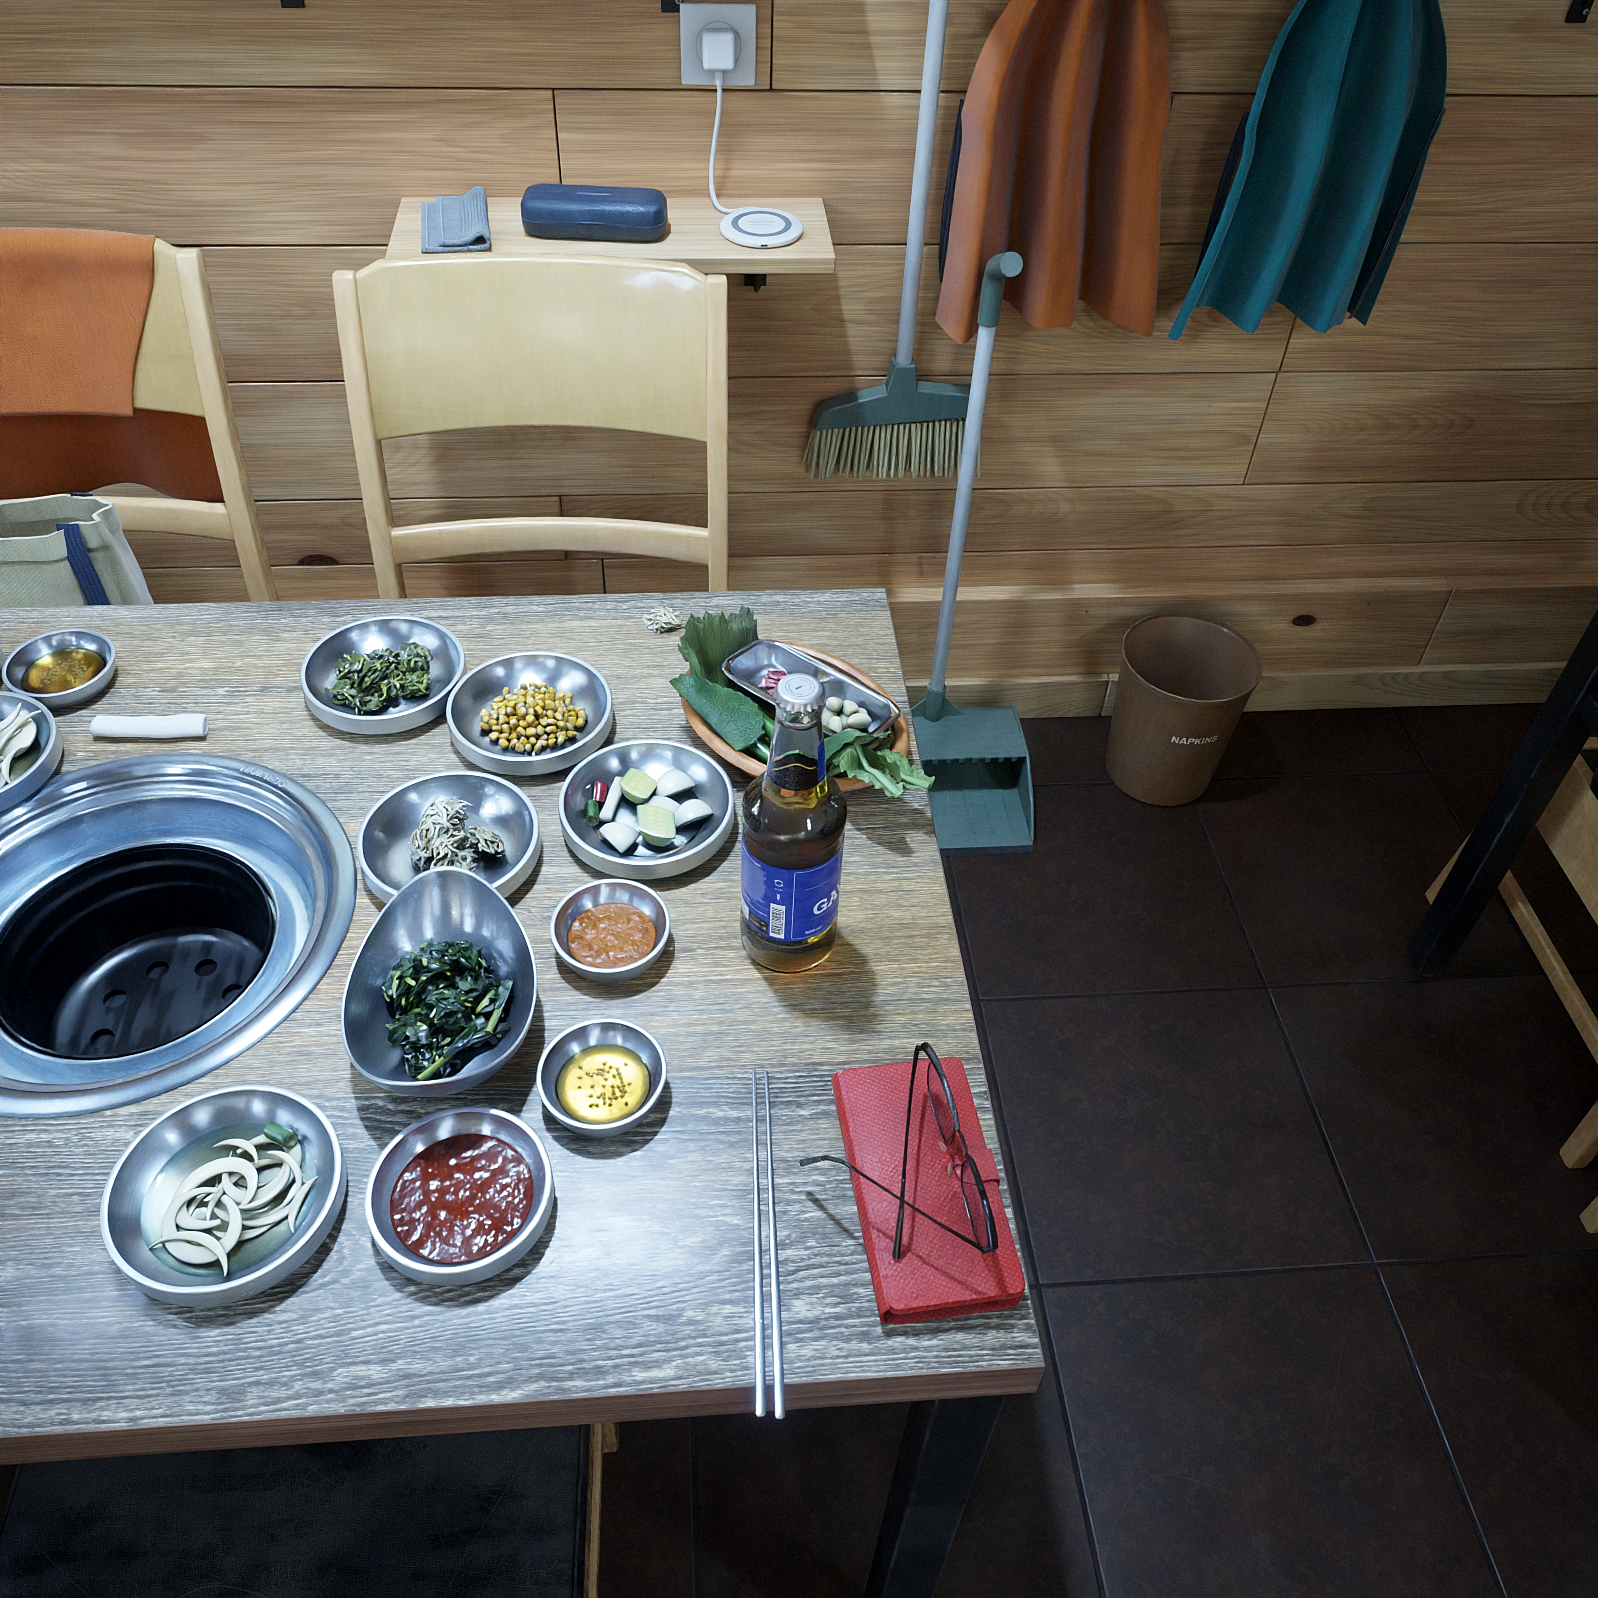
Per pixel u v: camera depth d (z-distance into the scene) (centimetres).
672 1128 90.4
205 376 154.9
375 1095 91.3
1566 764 162.3
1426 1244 164.1
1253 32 158.4
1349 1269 161.6
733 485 195.9
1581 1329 157.5
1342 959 193.8
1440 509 209.0
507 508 195.6
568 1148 89.1
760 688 117.8
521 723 114.1
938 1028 96.6
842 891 105.1
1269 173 166.3
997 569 210.3
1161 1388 151.2
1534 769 162.9
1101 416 192.8
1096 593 211.8
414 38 151.9
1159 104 155.2
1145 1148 171.8
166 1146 86.9
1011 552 208.3
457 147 160.4
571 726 115.0
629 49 154.4
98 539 147.0
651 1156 88.9
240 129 157.1
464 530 164.7
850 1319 81.9
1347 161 165.6
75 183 159.8
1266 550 211.9
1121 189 163.5
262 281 169.7
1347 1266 161.8
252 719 116.1
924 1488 95.1
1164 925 197.0
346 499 192.9
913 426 186.1
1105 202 167.9
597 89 157.5
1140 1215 165.5
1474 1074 181.1
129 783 111.2
